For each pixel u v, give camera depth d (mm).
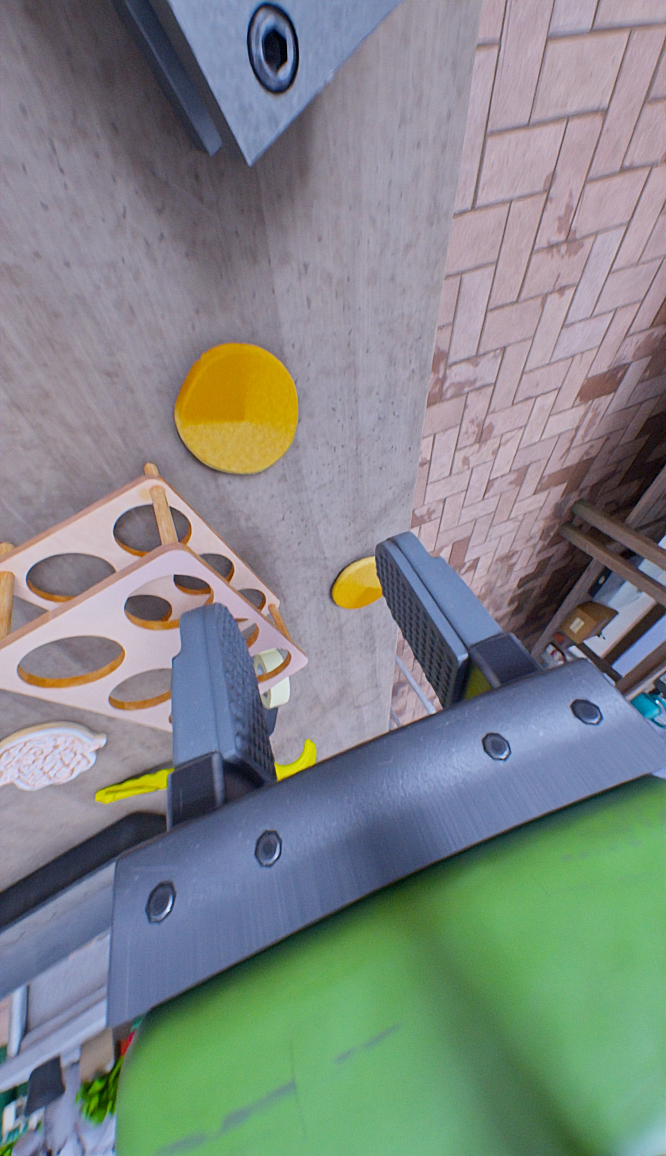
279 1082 53
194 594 281
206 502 261
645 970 54
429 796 69
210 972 61
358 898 64
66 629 177
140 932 65
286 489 282
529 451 1711
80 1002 1232
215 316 196
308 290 206
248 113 115
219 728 89
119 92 145
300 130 170
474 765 71
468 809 67
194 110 141
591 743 71
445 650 97
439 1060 52
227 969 63
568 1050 51
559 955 56
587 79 919
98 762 416
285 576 346
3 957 641
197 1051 56
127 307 181
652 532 2321
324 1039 55
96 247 166
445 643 95
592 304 1331
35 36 132
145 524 253
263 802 72
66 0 130
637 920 57
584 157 1022
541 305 1244
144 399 206
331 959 59
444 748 73
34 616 266
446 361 1225
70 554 246
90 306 176
